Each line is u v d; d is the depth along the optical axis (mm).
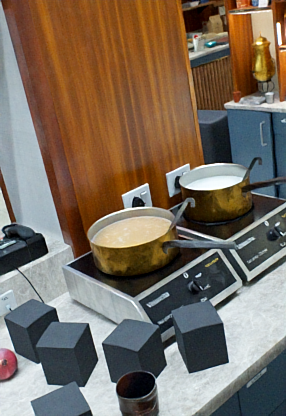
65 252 1708
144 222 1634
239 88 3961
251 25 3918
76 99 1613
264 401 1374
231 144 4032
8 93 1639
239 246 1590
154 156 1857
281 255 1648
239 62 3909
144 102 1783
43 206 1760
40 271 1660
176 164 1932
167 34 1792
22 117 1631
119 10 1652
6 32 1507
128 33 1690
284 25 3546
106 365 1373
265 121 3667
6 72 1597
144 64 1754
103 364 1379
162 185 1907
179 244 1411
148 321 1373
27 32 1470
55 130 1584
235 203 1673
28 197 1820
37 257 1670
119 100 1716
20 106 1613
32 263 1653
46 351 1295
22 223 1945
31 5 1465
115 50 1670
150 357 1263
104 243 1551
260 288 1566
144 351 1239
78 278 1563
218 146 4088
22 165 1759
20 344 1444
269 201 1775
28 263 1658
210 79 5306
